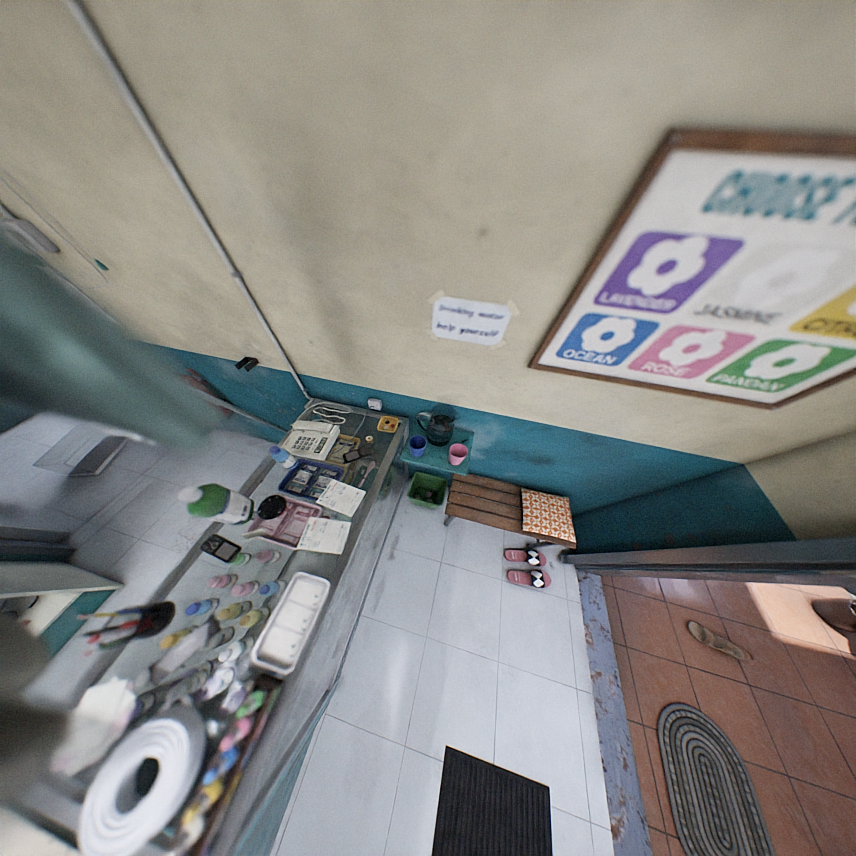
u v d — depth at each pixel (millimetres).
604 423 828
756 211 358
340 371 962
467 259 515
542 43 297
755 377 562
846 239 359
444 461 978
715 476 893
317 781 965
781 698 1162
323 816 915
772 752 1054
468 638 1263
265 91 387
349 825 905
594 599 1391
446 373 820
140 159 514
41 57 420
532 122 347
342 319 738
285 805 847
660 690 1165
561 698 1136
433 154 399
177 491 1724
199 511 603
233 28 345
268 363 1045
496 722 1081
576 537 1573
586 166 368
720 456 820
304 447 924
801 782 1005
